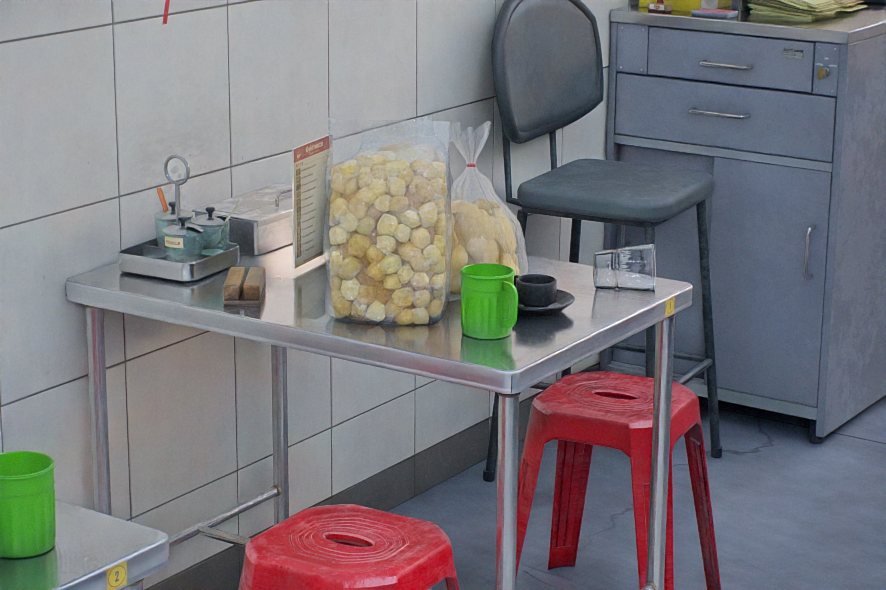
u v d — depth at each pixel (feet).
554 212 14.461
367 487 14.224
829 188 15.281
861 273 15.894
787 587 13.272
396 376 14.304
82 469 11.706
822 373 15.658
